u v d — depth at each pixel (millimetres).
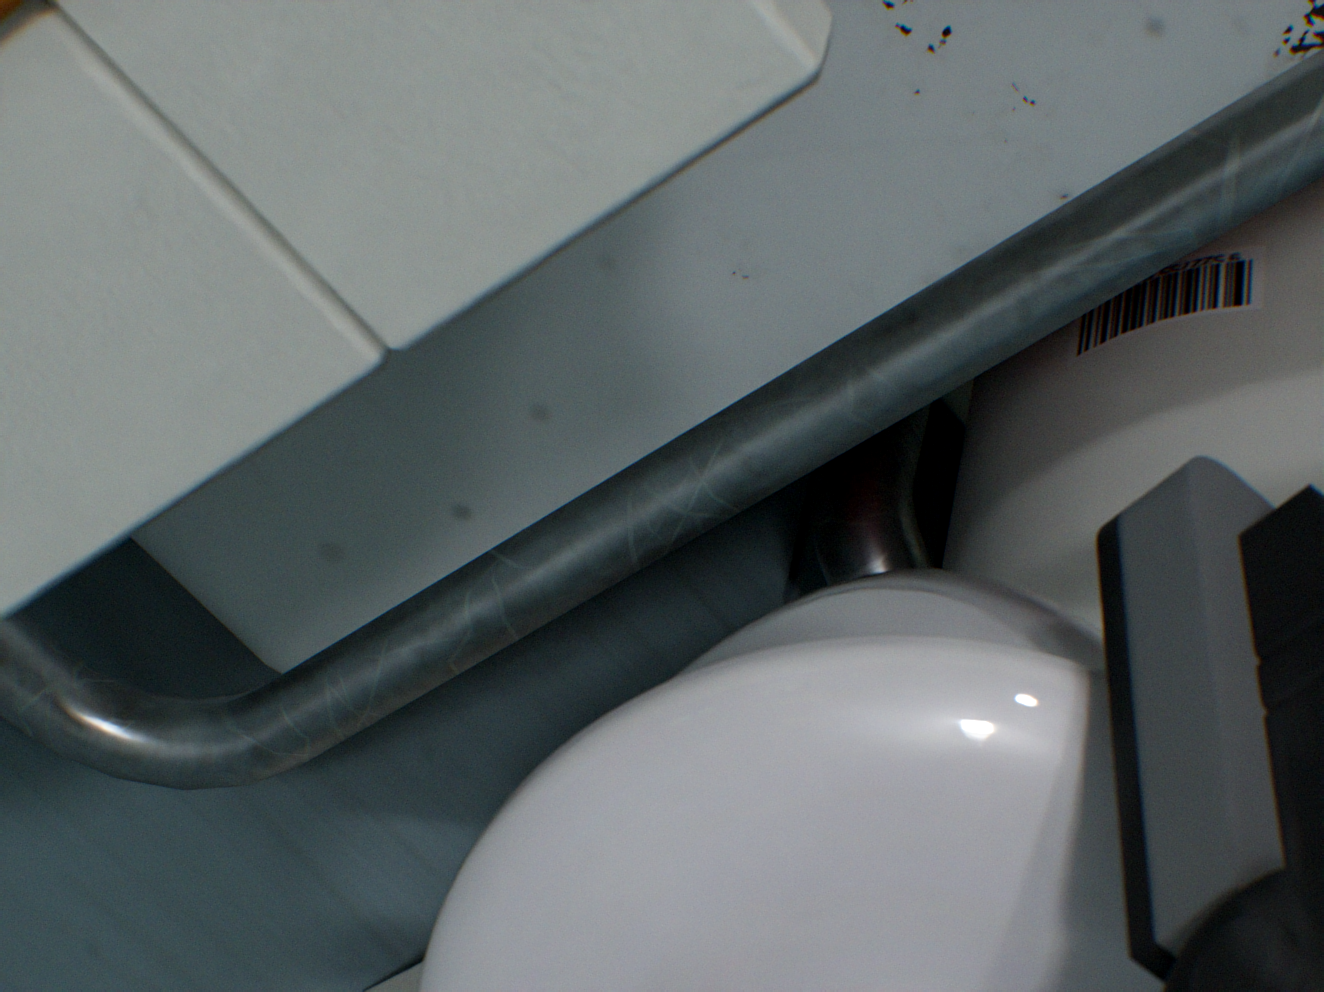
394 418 337
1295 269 379
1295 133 250
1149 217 258
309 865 403
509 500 341
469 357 330
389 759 427
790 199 310
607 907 169
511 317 325
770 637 180
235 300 153
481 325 327
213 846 390
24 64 146
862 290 316
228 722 317
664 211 313
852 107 302
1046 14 292
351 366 154
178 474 161
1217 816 143
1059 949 166
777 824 165
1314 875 133
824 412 276
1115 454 359
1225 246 386
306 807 408
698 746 165
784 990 169
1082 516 353
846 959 167
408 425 337
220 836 392
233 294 153
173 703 321
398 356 331
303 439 341
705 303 320
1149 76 294
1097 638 185
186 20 143
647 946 169
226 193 150
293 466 343
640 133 143
